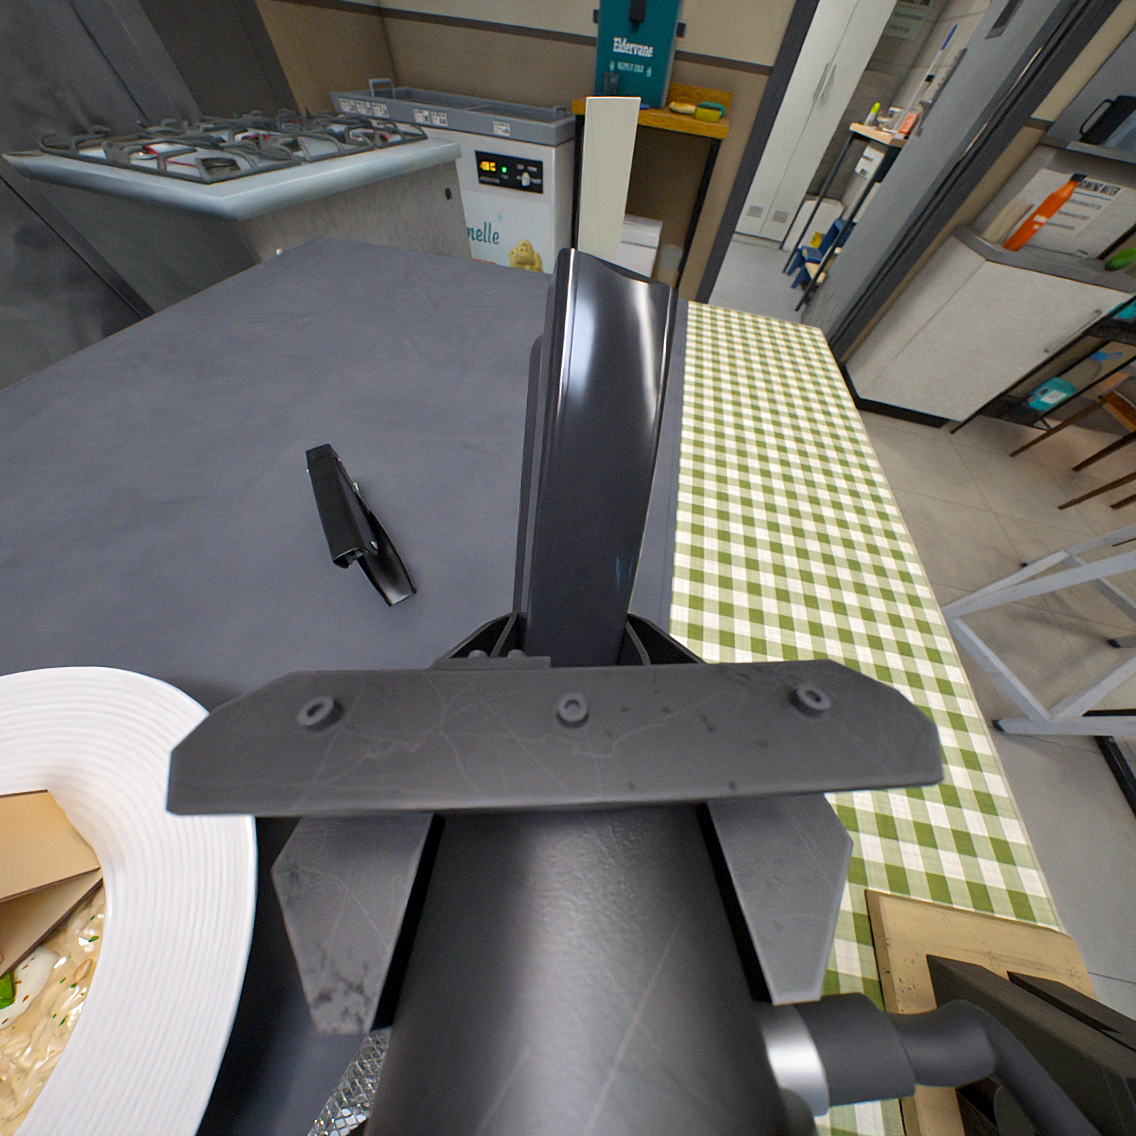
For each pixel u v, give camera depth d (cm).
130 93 78.5
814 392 45.7
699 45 114.4
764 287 275.6
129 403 32.8
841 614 27.2
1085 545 115.9
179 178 53.7
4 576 22.5
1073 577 75.0
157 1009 11.3
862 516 33.5
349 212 71.7
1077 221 120.2
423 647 22.7
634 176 147.2
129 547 24.5
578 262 7.0
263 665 21.1
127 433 30.6
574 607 9.0
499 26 119.9
